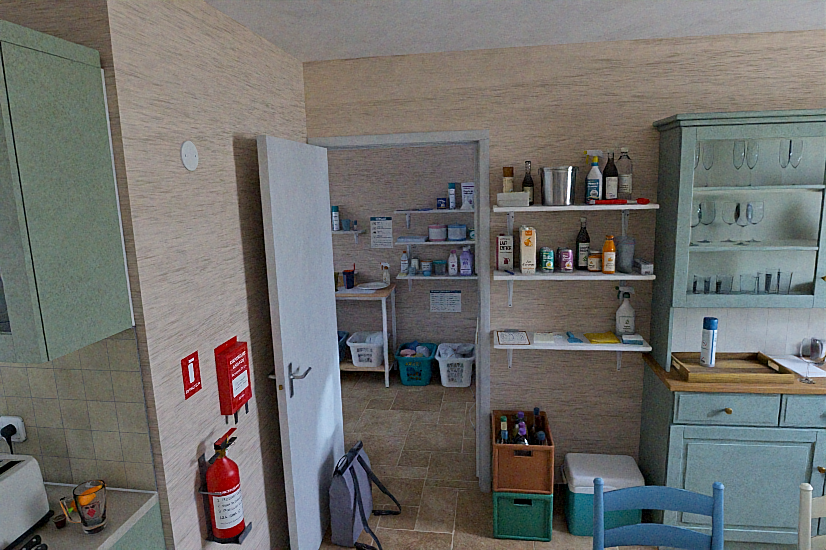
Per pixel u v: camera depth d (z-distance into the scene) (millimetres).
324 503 2730
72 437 1607
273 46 2410
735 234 2591
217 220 1912
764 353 2671
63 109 1247
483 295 2852
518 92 2646
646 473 2737
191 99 1742
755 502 2388
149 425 1565
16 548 1350
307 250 2496
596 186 2513
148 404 1552
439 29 2267
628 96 2569
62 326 1244
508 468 2580
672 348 2740
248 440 2149
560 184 2493
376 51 2616
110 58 1374
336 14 2019
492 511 2886
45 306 1196
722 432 2351
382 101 2759
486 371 2926
